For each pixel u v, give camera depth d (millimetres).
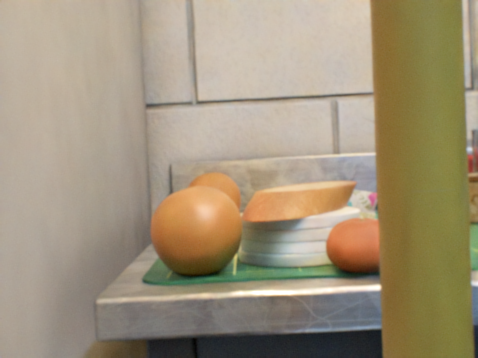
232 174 1074
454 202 201
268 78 1082
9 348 433
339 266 546
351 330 512
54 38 573
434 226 200
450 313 202
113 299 512
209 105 1085
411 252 202
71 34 631
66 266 576
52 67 563
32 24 514
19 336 452
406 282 203
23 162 478
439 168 200
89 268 657
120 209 830
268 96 1083
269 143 1085
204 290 522
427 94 198
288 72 1081
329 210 611
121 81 880
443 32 199
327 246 552
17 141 467
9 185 447
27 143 489
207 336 511
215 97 1084
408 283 202
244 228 617
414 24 199
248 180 1074
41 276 506
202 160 1088
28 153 490
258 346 545
